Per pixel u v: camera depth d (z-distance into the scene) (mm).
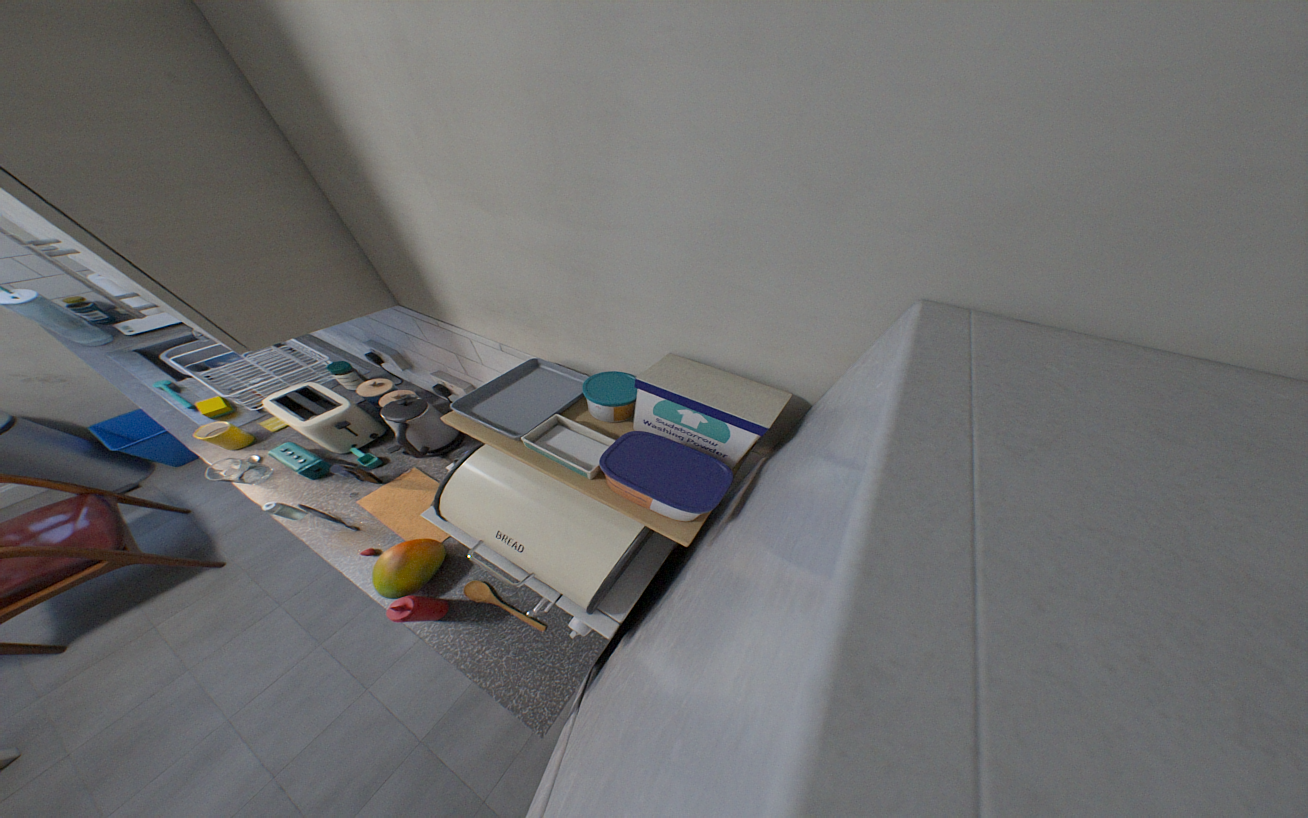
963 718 83
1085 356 220
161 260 496
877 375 230
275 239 577
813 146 240
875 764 77
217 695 1217
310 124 474
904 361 205
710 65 234
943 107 200
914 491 133
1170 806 74
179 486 1817
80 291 1513
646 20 232
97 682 1226
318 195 588
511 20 269
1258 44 146
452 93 339
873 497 131
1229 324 211
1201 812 74
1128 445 159
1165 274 208
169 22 403
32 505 1698
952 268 255
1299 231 175
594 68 267
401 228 561
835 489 161
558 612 762
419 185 463
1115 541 121
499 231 456
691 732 130
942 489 135
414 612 628
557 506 532
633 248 376
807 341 360
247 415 1149
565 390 597
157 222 475
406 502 939
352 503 933
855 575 108
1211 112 163
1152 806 74
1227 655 96
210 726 1159
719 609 206
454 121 362
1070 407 179
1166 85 163
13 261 1355
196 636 1341
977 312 262
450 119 362
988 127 197
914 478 138
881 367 235
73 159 404
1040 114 186
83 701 1188
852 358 350
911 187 232
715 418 401
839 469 175
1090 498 135
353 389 1246
